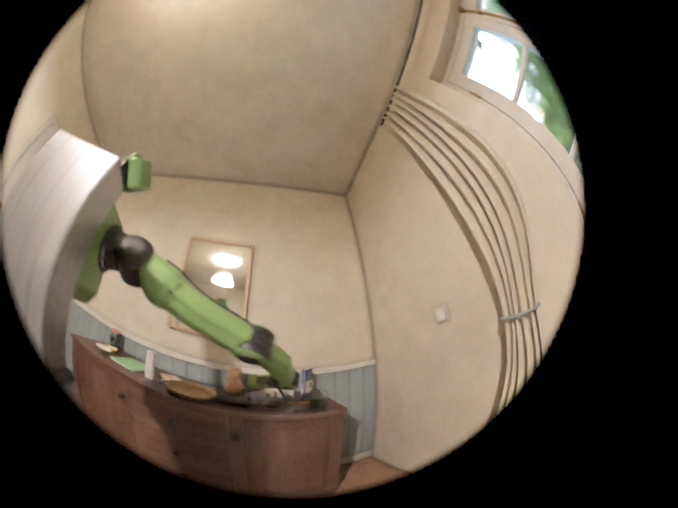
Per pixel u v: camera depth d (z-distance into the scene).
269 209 1.594
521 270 0.187
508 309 0.188
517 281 0.184
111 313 0.691
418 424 0.221
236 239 1.342
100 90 0.777
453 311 0.461
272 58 0.928
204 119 1.251
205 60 0.888
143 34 0.566
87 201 0.146
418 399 0.358
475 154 0.388
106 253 0.245
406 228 0.908
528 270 0.155
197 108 1.171
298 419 0.351
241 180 1.750
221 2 0.552
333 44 0.836
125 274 0.263
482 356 0.210
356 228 1.558
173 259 1.122
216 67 0.943
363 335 0.971
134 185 0.384
